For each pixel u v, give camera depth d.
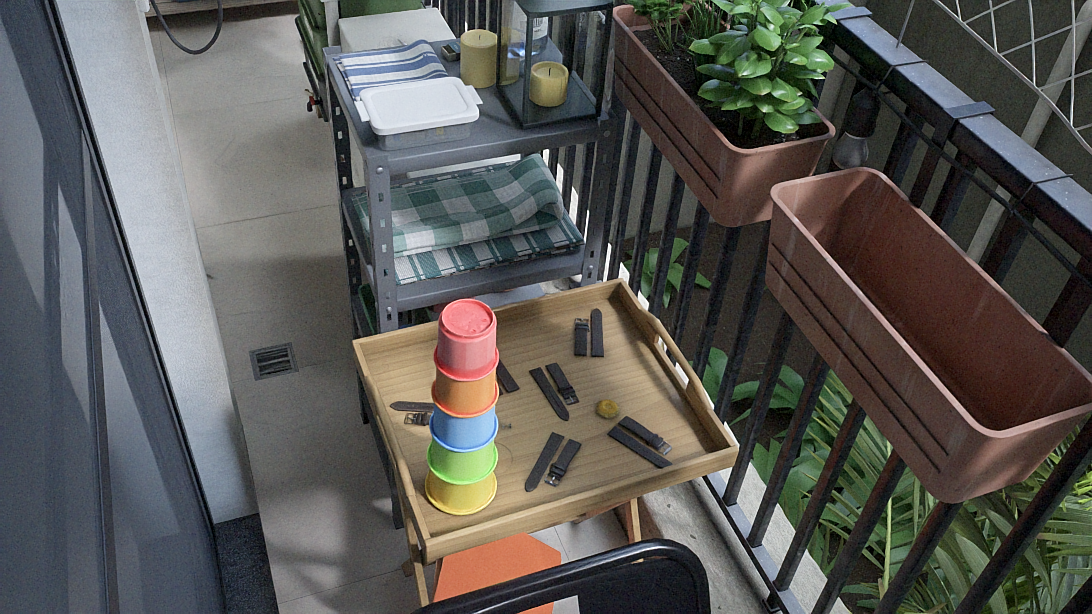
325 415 2.236
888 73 1.133
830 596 1.535
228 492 1.956
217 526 1.999
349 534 2.008
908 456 1.019
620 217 2.035
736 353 1.670
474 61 1.521
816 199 1.188
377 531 2.017
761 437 5.911
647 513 1.897
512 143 1.456
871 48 1.161
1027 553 1.456
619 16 1.478
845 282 1.033
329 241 2.689
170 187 1.445
